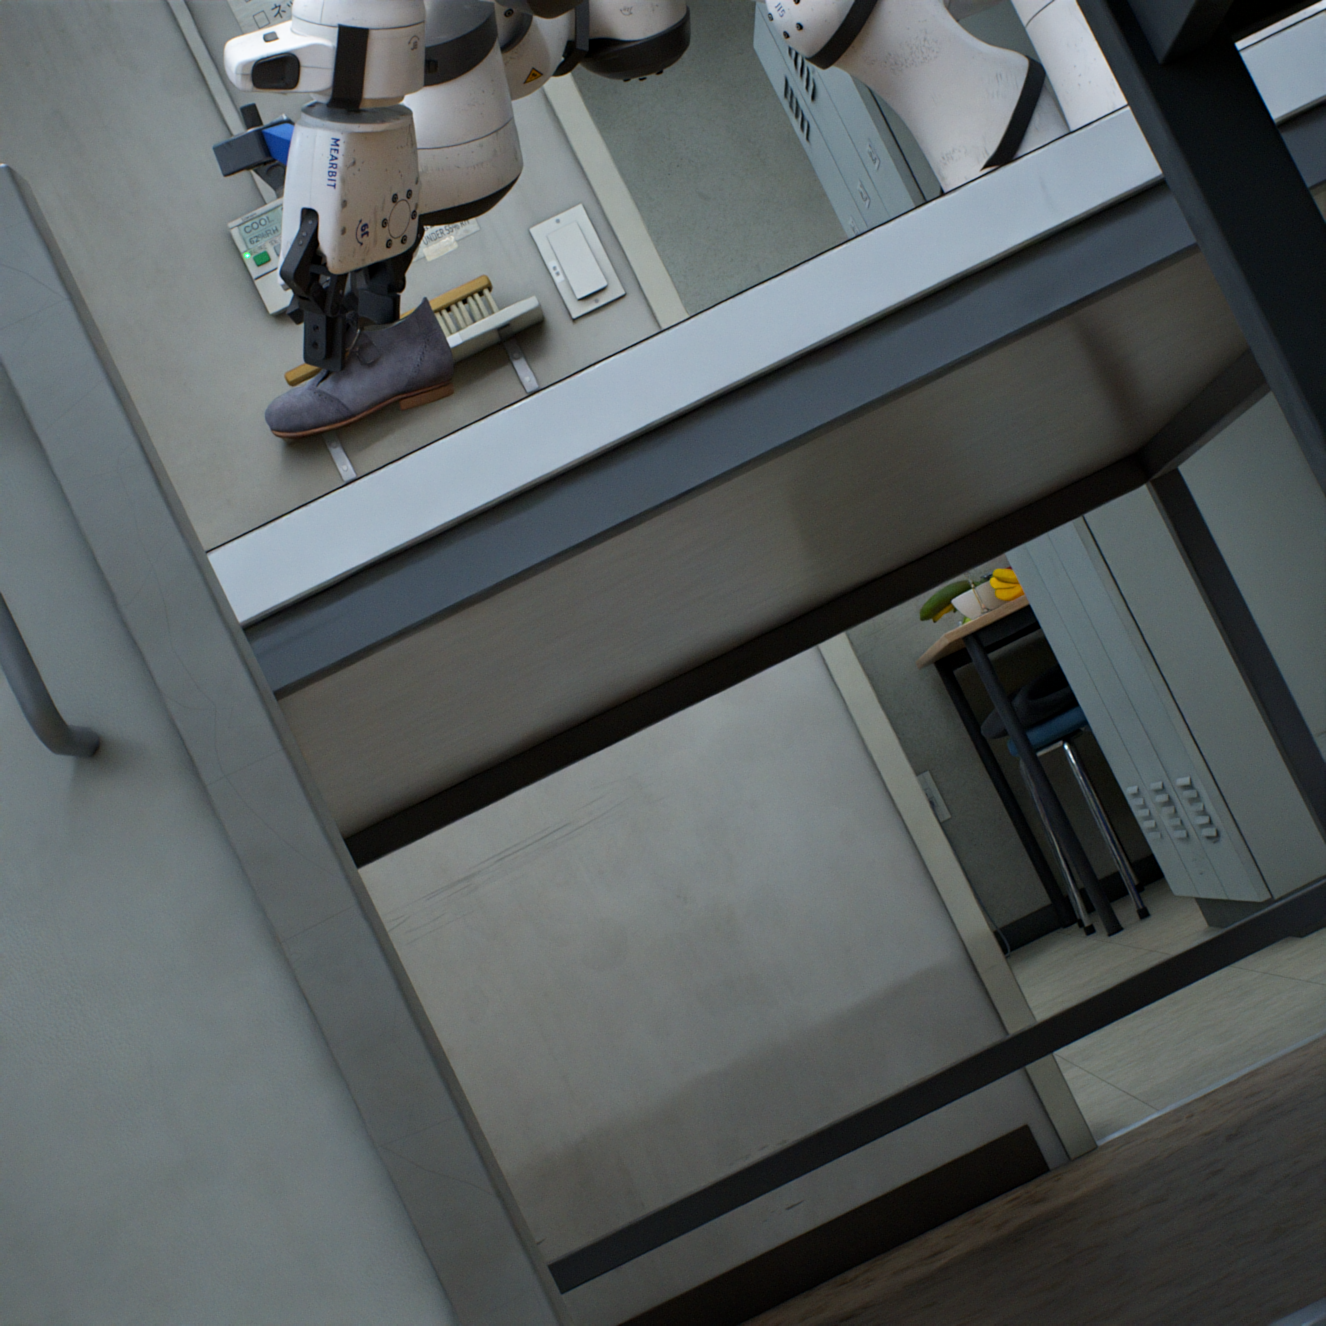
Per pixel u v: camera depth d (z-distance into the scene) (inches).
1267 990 174.38
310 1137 40.79
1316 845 191.36
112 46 151.33
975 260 53.52
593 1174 147.83
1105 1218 127.47
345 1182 40.74
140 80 151.21
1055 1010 220.13
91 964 41.02
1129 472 124.13
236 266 150.61
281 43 82.87
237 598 53.24
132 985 40.98
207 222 150.76
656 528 69.03
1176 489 124.08
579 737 123.62
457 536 53.67
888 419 69.95
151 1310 40.79
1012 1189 147.37
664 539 72.04
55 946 41.05
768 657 123.77
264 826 40.60
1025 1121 147.68
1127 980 122.91
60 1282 40.85
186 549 40.81
